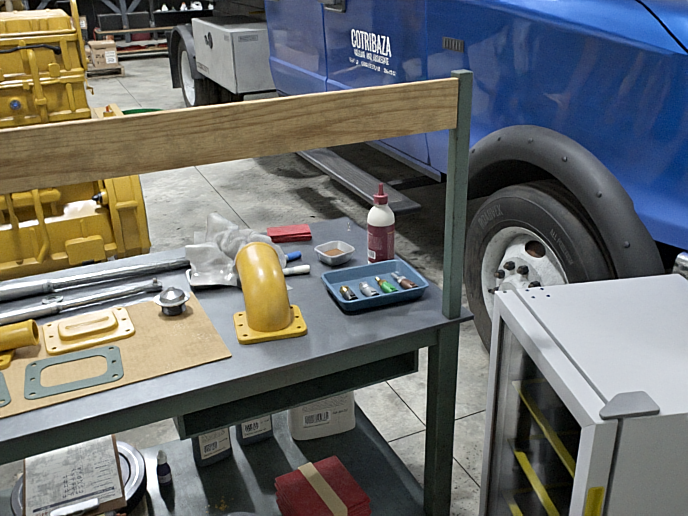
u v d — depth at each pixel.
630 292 1.538
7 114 2.619
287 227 1.843
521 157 2.296
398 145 3.315
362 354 1.387
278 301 1.367
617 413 1.135
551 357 1.308
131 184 2.915
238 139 1.090
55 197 2.810
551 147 2.171
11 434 1.116
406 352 1.437
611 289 1.553
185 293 1.471
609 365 1.279
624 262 1.959
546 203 2.261
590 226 2.177
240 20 5.654
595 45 1.998
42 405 1.179
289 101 1.102
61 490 1.673
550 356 1.312
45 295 1.563
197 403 1.267
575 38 2.065
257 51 5.067
